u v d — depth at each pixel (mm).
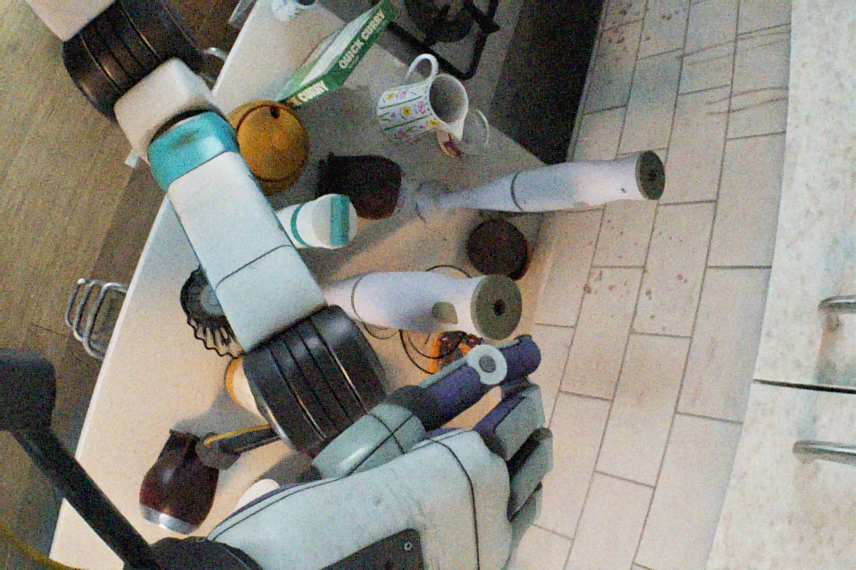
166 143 404
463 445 199
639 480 733
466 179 943
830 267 348
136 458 643
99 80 410
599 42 1109
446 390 219
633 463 750
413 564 178
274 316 356
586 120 1060
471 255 924
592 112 1055
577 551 758
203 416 695
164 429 665
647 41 1008
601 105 1044
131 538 142
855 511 283
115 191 1387
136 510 640
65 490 130
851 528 281
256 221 380
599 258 925
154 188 917
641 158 588
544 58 1220
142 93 415
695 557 634
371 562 169
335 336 342
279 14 728
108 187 1376
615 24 1091
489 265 918
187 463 623
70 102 1304
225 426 712
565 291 955
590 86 1084
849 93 371
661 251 839
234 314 354
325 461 190
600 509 759
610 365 837
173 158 402
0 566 1183
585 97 1084
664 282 817
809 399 331
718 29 889
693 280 782
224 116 446
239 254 370
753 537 324
